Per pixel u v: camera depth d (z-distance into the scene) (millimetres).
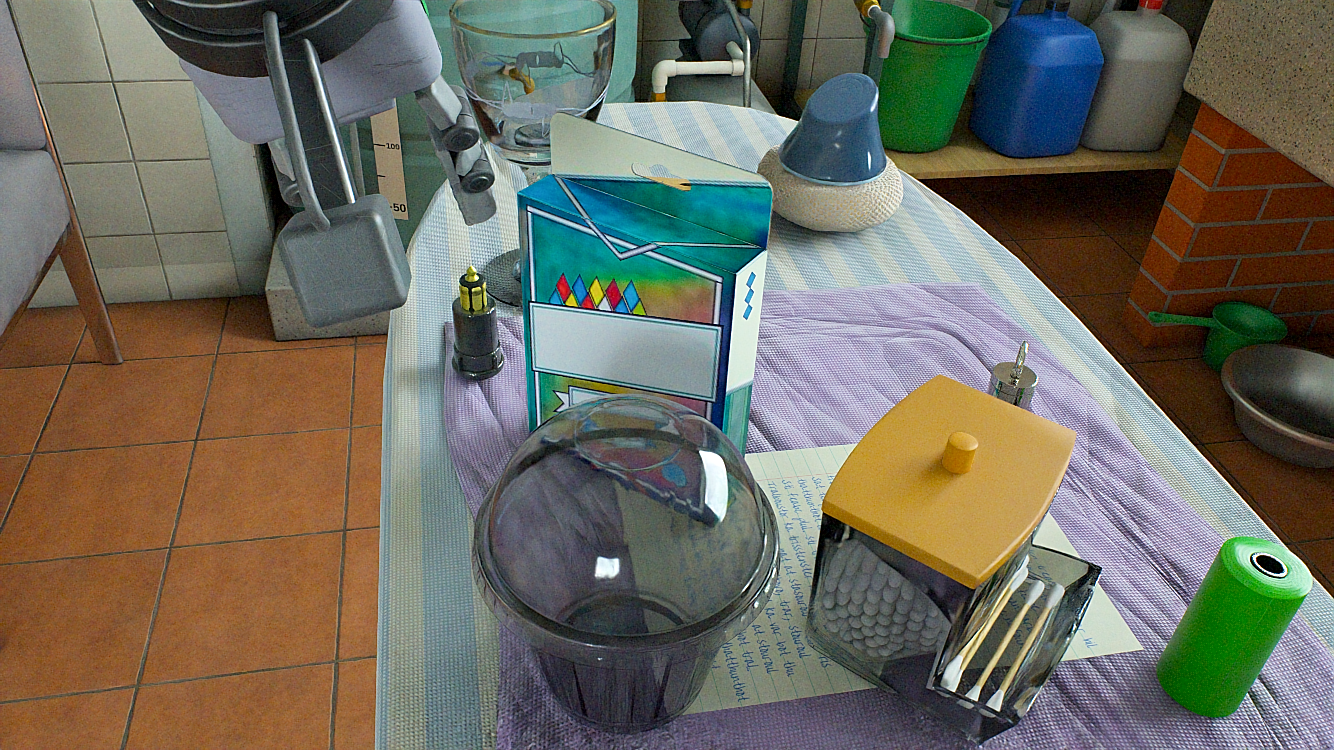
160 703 1349
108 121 1857
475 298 467
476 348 478
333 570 1546
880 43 1978
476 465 443
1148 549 425
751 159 705
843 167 602
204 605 1480
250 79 277
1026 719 357
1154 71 2374
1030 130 2385
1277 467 1861
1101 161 2448
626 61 2022
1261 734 357
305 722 1339
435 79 304
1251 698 369
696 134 733
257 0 244
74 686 1362
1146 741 352
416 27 284
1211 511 448
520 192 388
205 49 255
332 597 1505
